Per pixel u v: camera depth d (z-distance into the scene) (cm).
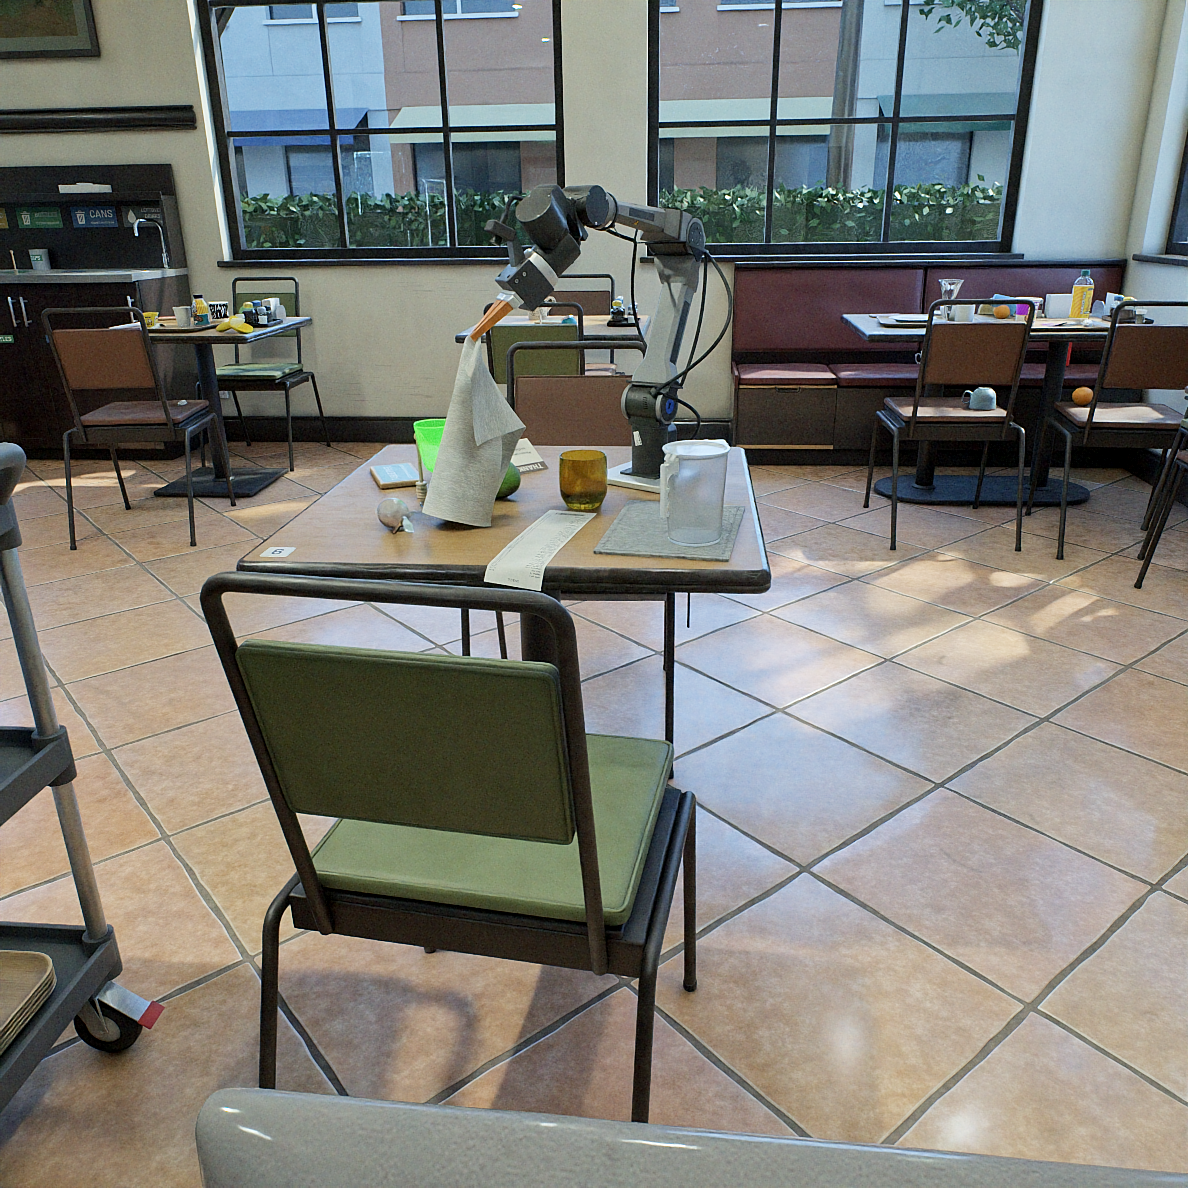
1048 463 417.3
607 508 159.1
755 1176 48.8
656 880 117.4
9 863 190.8
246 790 214.0
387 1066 144.2
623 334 381.3
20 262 517.7
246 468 475.8
